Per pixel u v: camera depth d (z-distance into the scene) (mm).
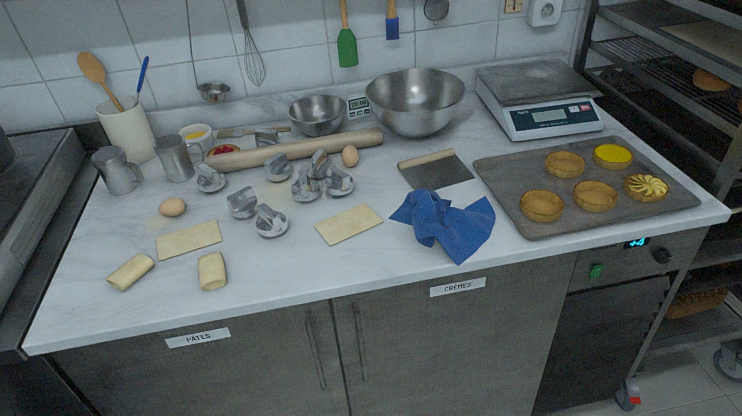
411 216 1011
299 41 1290
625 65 1268
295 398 1125
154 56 1242
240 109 1354
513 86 1268
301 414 1173
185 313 849
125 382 969
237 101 1338
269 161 1116
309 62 1331
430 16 1263
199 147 1184
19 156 1133
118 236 1030
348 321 985
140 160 1253
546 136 1198
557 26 1406
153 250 987
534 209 996
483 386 1261
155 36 1213
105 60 1226
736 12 993
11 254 912
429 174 1122
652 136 1357
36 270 963
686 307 1405
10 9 1117
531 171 1108
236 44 1263
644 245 1025
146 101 1311
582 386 1400
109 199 1141
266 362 1018
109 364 926
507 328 1113
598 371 1351
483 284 994
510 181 1084
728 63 1026
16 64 1191
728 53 1066
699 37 1149
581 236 933
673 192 1014
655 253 1050
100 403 996
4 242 898
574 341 1233
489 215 993
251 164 1184
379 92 1313
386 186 1106
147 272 937
